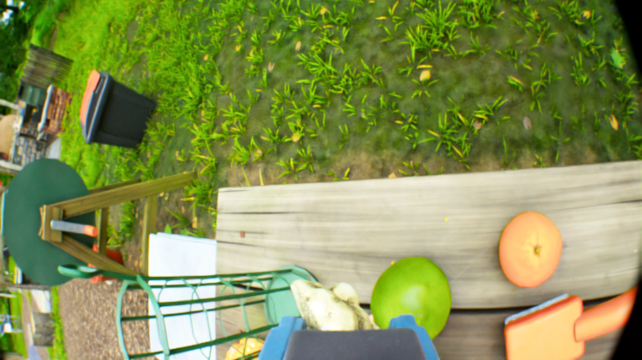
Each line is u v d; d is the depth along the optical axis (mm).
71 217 1028
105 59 2967
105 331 2078
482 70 929
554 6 776
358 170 1128
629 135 584
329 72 1262
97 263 1064
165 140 1832
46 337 3290
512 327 188
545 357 163
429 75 1032
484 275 245
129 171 2066
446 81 998
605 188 185
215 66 1676
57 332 3154
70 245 960
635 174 164
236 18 1613
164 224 1710
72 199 1006
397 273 231
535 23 822
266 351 106
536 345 171
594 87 681
